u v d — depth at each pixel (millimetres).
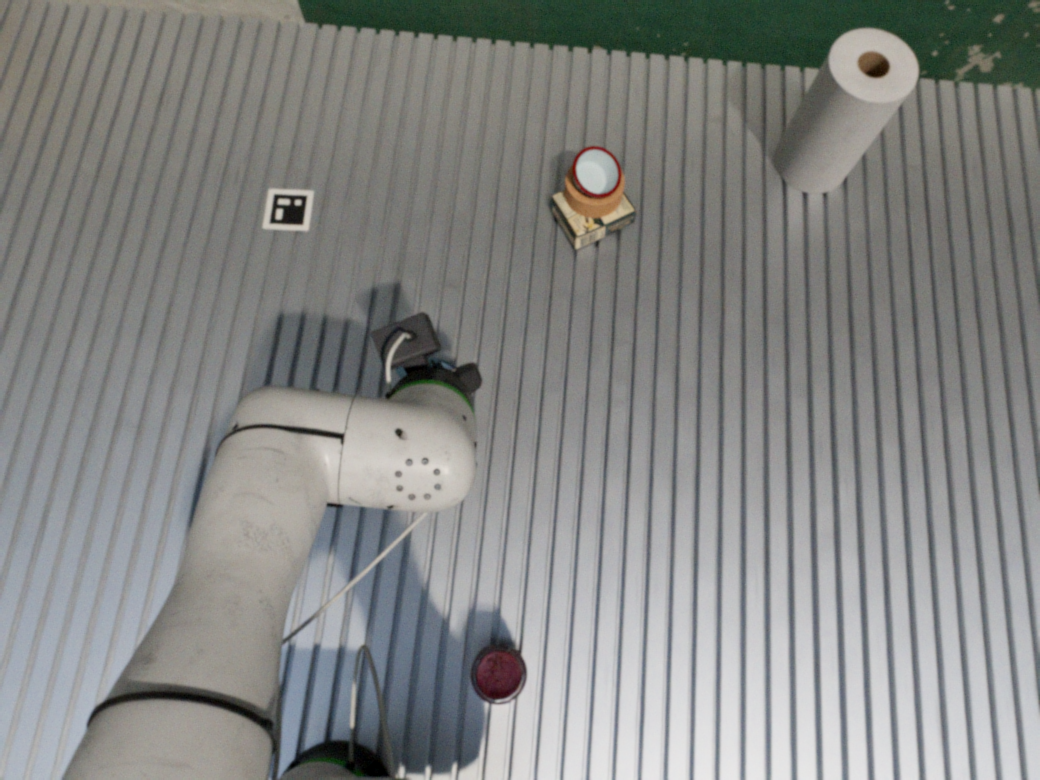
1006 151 1280
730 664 1024
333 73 1291
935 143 1281
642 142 1281
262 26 1331
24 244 1181
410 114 1271
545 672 1015
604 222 1176
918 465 1113
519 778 976
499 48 1316
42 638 1011
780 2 1366
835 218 1233
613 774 991
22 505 1066
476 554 1070
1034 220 1242
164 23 1327
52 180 1222
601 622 1036
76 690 1004
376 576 1058
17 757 968
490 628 1030
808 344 1179
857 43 1055
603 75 1305
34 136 1239
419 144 1268
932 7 1355
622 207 1186
